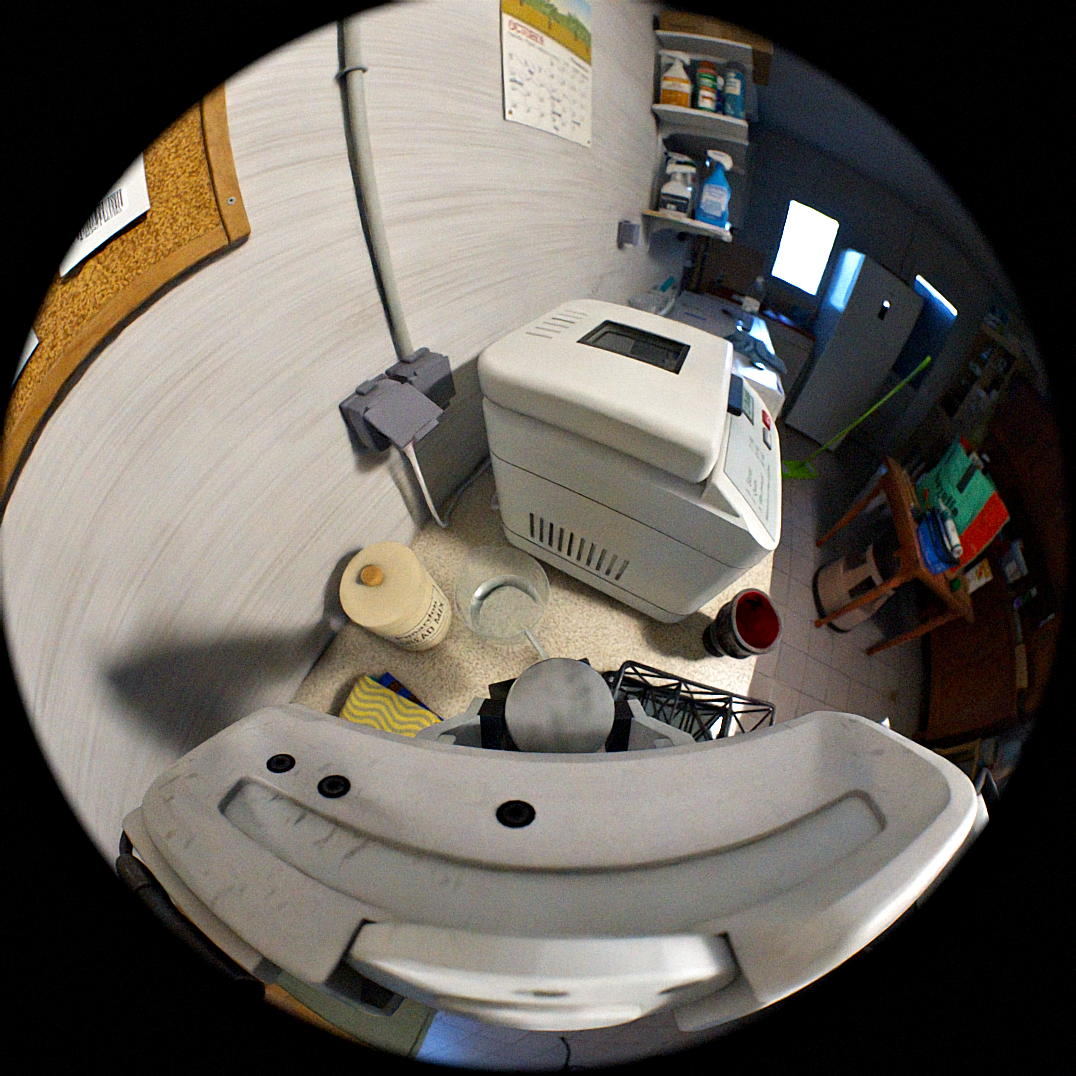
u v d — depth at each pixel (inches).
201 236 2.41
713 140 14.93
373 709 12.74
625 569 13.69
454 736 3.34
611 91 7.75
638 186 20.88
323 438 10.86
